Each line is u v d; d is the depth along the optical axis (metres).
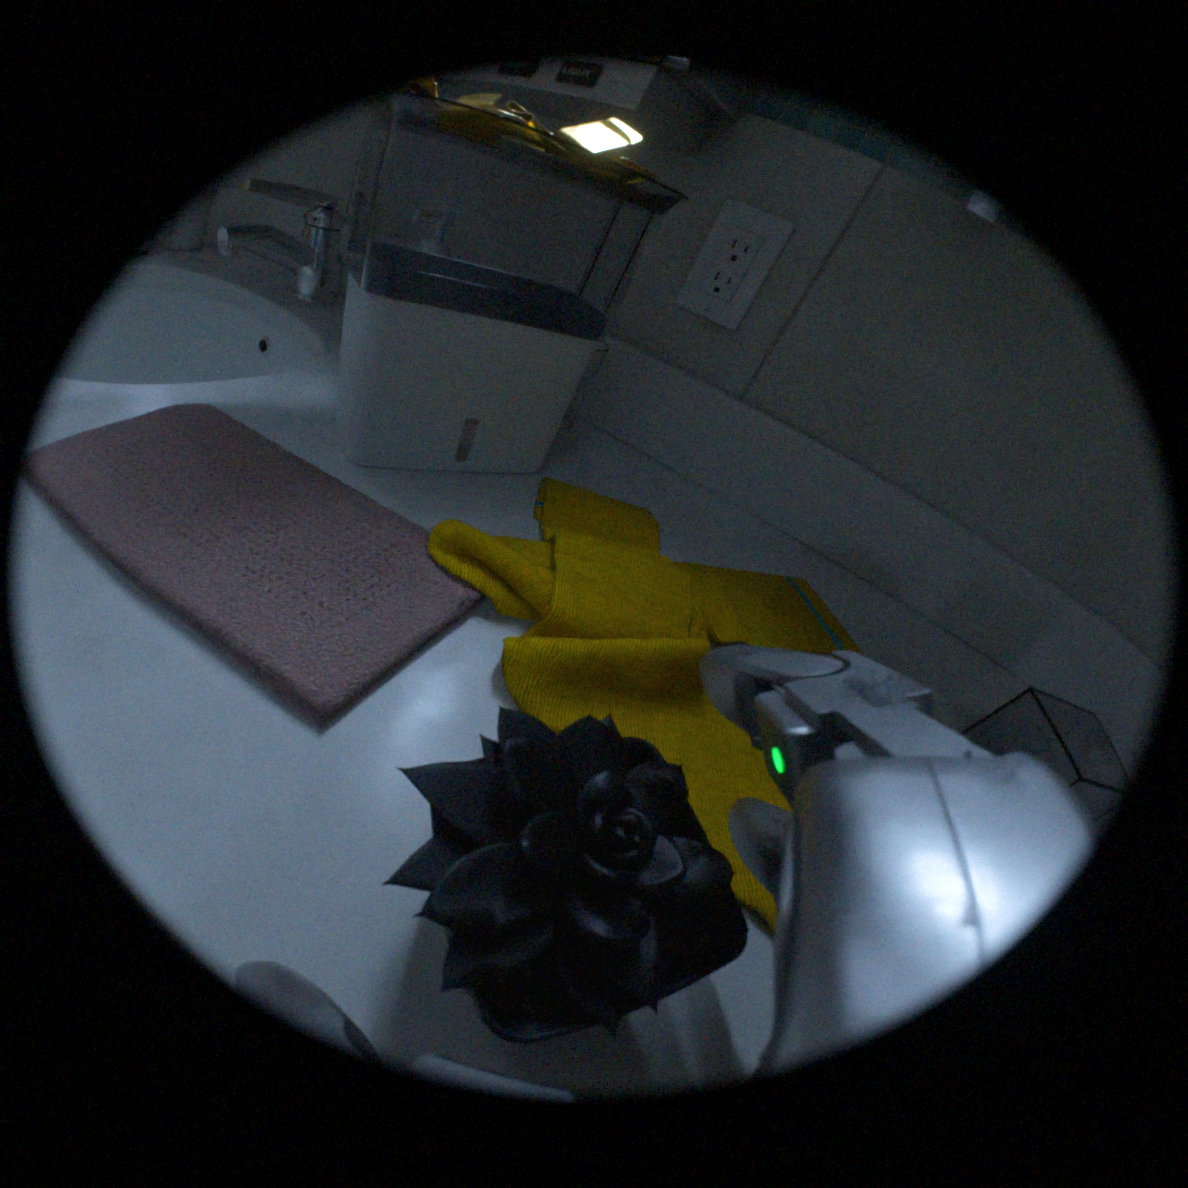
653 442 0.540
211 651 0.201
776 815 0.143
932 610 0.480
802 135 0.362
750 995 0.168
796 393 0.472
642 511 0.418
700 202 0.429
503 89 0.353
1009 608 0.443
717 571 0.398
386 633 0.230
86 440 0.249
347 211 0.606
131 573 0.207
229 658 0.202
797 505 0.499
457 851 0.112
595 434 0.546
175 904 0.128
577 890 0.108
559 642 0.243
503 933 0.096
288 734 0.188
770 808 0.148
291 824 0.163
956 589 0.460
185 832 0.147
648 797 0.131
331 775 0.182
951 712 0.370
